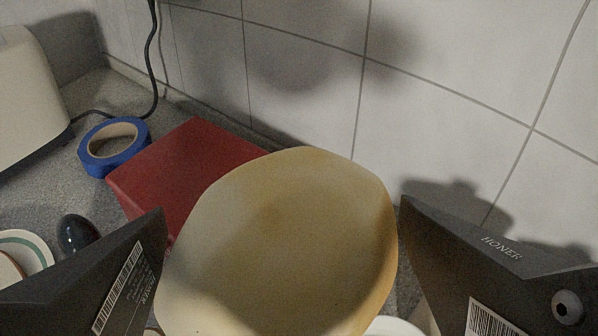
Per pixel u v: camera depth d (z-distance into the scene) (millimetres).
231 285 84
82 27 644
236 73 413
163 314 91
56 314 51
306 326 85
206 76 459
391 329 223
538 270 56
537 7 173
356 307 89
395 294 322
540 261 59
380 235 94
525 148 233
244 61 391
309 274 84
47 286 55
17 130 392
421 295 320
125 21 529
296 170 96
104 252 71
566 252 247
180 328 88
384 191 103
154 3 407
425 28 237
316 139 388
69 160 457
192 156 351
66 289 55
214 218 91
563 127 202
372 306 94
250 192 92
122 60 623
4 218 370
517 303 55
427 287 90
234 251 84
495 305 61
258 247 84
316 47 315
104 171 420
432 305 88
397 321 218
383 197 101
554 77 190
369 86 302
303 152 104
